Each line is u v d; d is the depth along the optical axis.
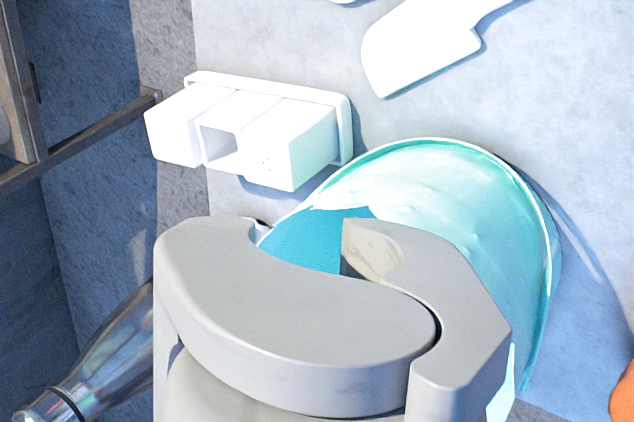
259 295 0.164
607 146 0.480
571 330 0.564
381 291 0.169
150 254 1.832
